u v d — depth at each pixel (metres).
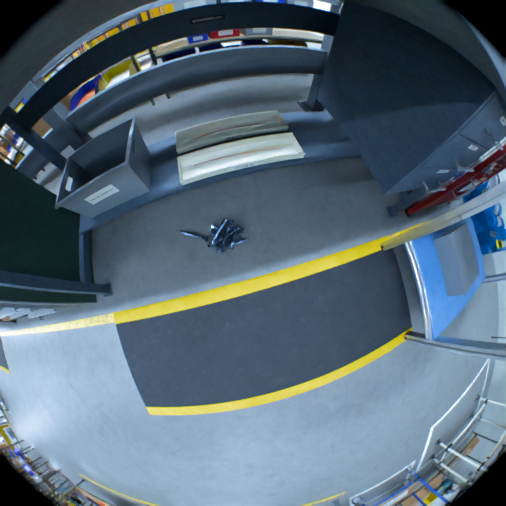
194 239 0.836
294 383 0.692
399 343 0.716
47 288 0.385
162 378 0.691
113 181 0.510
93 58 0.186
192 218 0.857
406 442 0.526
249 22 0.259
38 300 0.385
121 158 0.665
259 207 0.867
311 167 0.920
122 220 0.860
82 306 0.759
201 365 0.711
